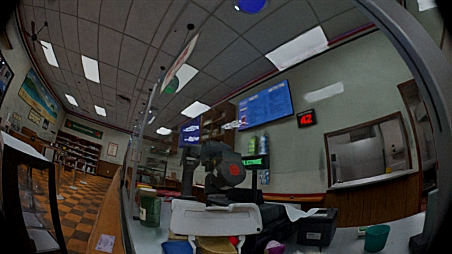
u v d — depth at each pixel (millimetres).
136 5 1426
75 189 2227
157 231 478
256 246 345
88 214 1440
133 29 1844
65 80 2821
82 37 1643
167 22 1823
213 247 215
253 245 346
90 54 2146
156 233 454
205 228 235
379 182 869
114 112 5348
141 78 3189
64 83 2962
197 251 204
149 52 2409
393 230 156
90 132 6172
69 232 657
